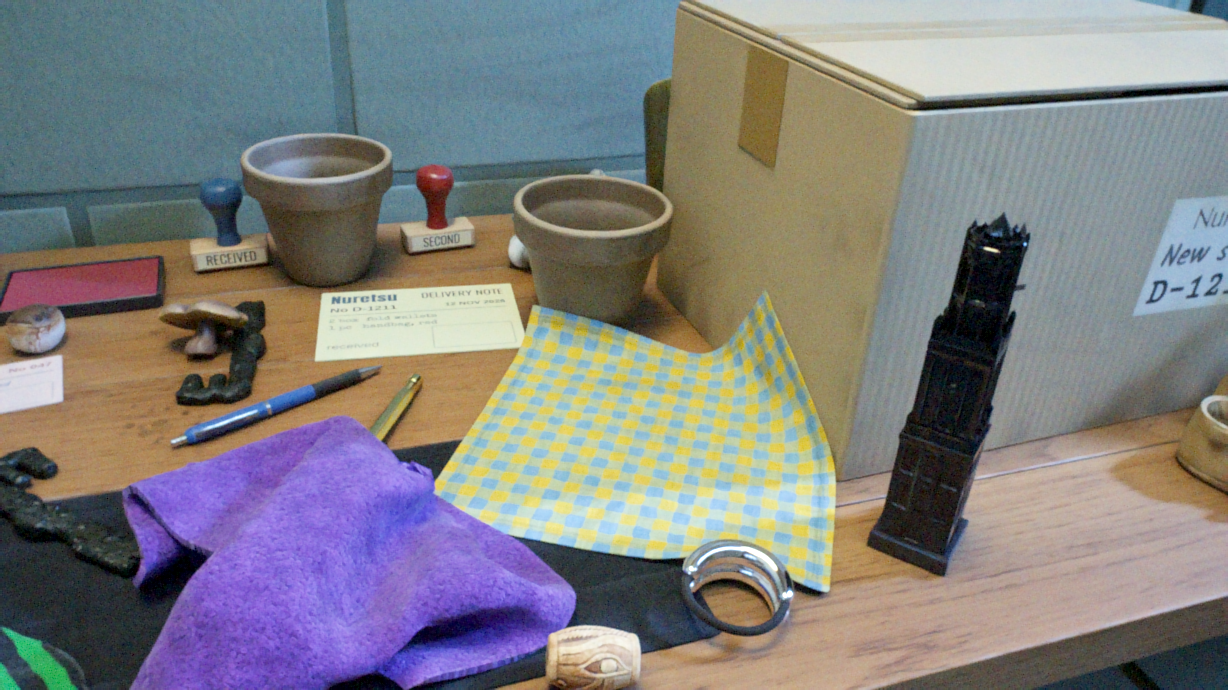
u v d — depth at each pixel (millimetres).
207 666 378
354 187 693
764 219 591
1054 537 519
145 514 448
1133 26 633
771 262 590
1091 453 592
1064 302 547
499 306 729
